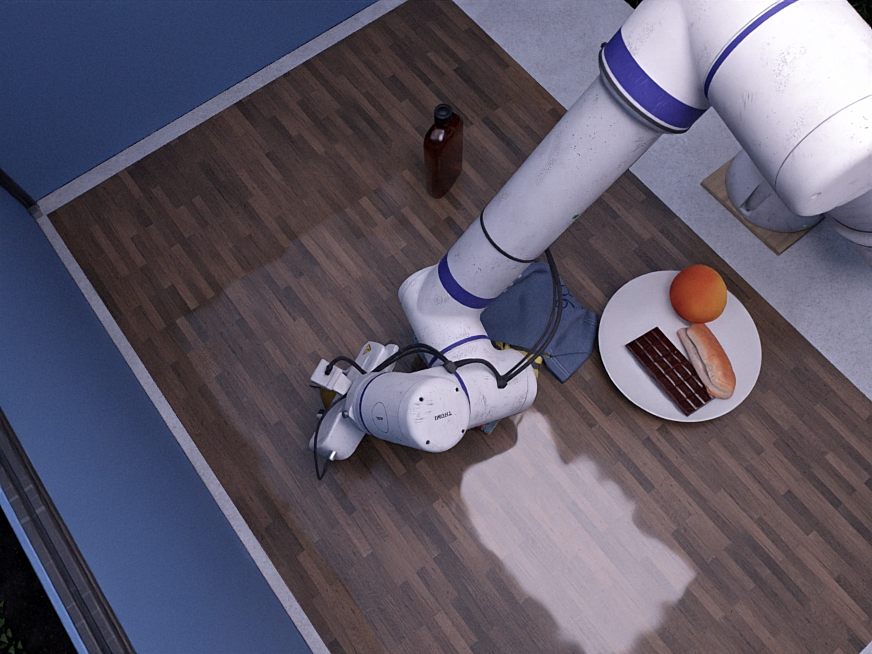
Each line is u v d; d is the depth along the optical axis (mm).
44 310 963
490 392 969
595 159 767
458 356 988
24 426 632
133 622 569
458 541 1115
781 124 579
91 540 600
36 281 1031
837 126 548
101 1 1138
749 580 1086
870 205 761
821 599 1074
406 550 1111
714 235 1311
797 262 1287
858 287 1267
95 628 483
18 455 528
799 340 1230
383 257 1304
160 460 996
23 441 608
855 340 1230
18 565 1312
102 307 1277
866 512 1121
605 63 712
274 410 1199
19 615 1277
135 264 1307
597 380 1209
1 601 1288
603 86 730
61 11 1109
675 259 1292
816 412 1182
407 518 1129
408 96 1440
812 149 562
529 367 1018
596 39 1489
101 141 1353
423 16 1519
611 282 1277
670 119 703
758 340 1185
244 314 1266
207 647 681
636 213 1330
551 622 1069
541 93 1437
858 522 1115
